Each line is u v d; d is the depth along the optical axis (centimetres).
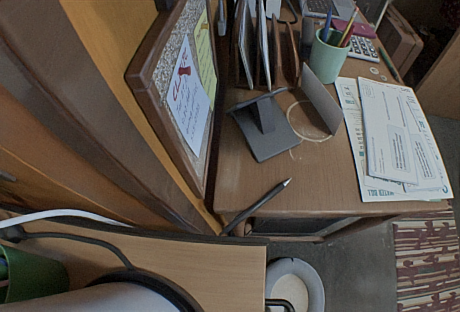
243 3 38.7
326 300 86.8
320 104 37.2
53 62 5.5
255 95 41.3
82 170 13.9
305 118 38.8
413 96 41.5
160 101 13.6
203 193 30.5
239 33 32.9
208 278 22.3
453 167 114.5
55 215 20.1
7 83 5.2
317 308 79.5
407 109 39.1
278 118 36.4
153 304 15.8
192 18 20.4
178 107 18.8
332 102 32.9
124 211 25.9
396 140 35.2
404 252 93.5
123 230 21.1
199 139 26.0
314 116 39.0
